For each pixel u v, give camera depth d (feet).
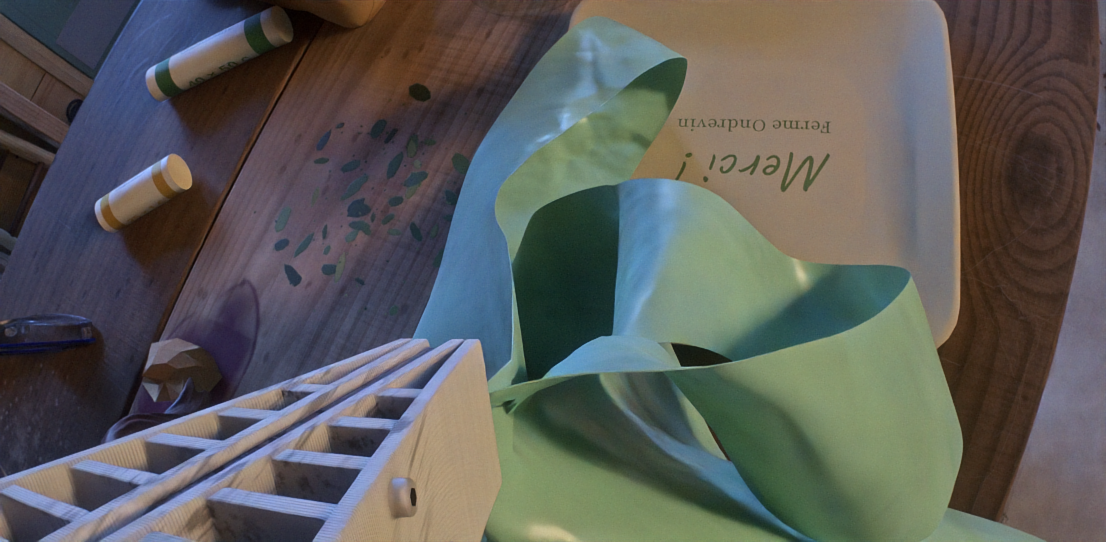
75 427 1.478
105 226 1.532
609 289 1.046
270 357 1.370
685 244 0.702
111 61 1.793
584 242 1.034
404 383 0.295
